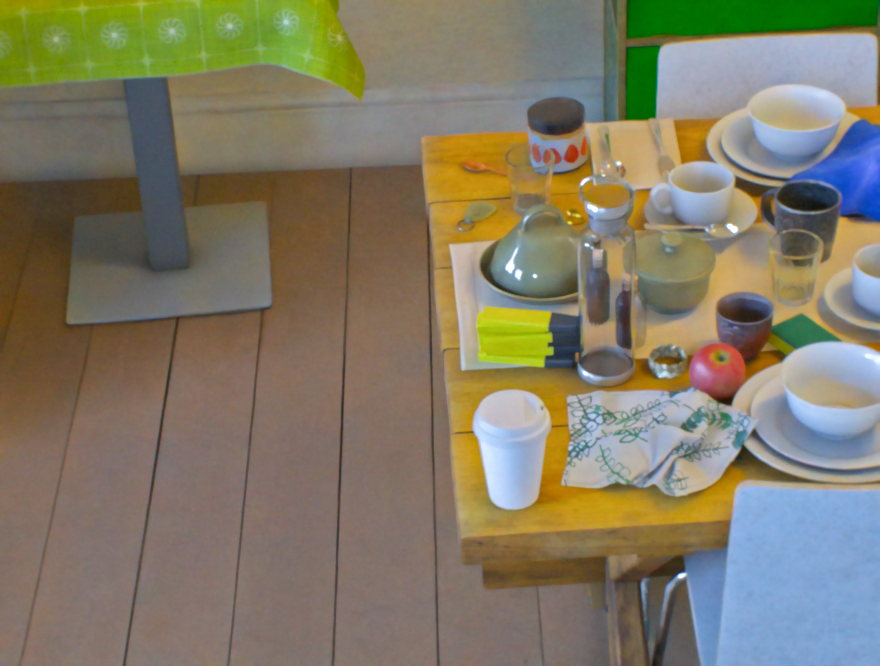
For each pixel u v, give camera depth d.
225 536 3.716
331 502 3.781
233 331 4.234
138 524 3.754
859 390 2.657
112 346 4.209
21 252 4.510
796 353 2.644
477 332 2.858
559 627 3.492
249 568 3.644
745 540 2.508
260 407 4.022
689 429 2.629
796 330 2.790
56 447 3.947
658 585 3.567
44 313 4.316
